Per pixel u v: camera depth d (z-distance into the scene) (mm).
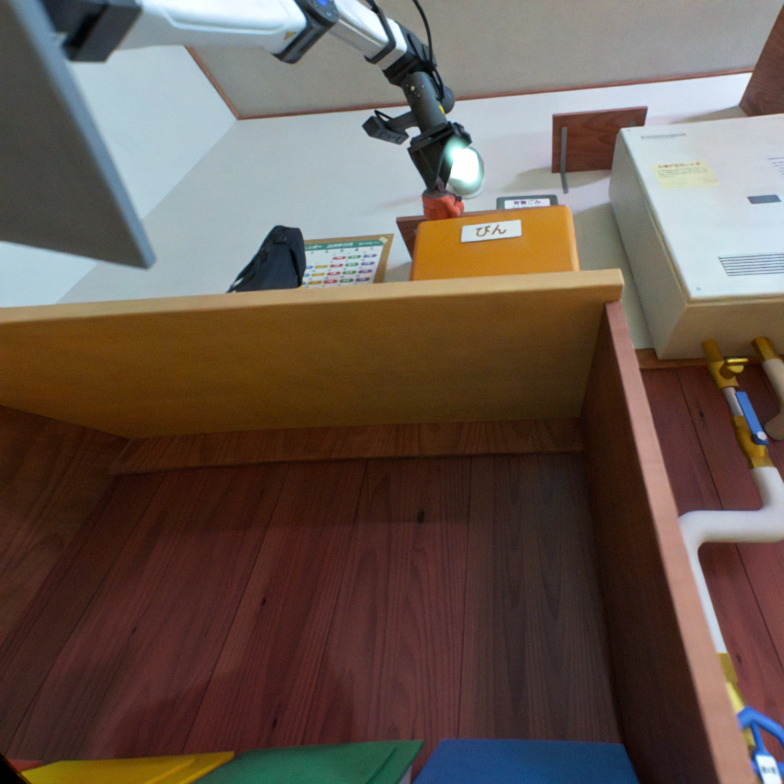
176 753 544
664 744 327
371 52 614
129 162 1336
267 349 515
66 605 658
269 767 418
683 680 263
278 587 636
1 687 605
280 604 623
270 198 1383
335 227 1242
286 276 571
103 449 760
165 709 570
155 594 651
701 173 853
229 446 771
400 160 1474
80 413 681
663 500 303
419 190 1334
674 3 1500
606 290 417
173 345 502
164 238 1279
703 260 689
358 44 587
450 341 503
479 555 637
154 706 573
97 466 751
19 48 166
